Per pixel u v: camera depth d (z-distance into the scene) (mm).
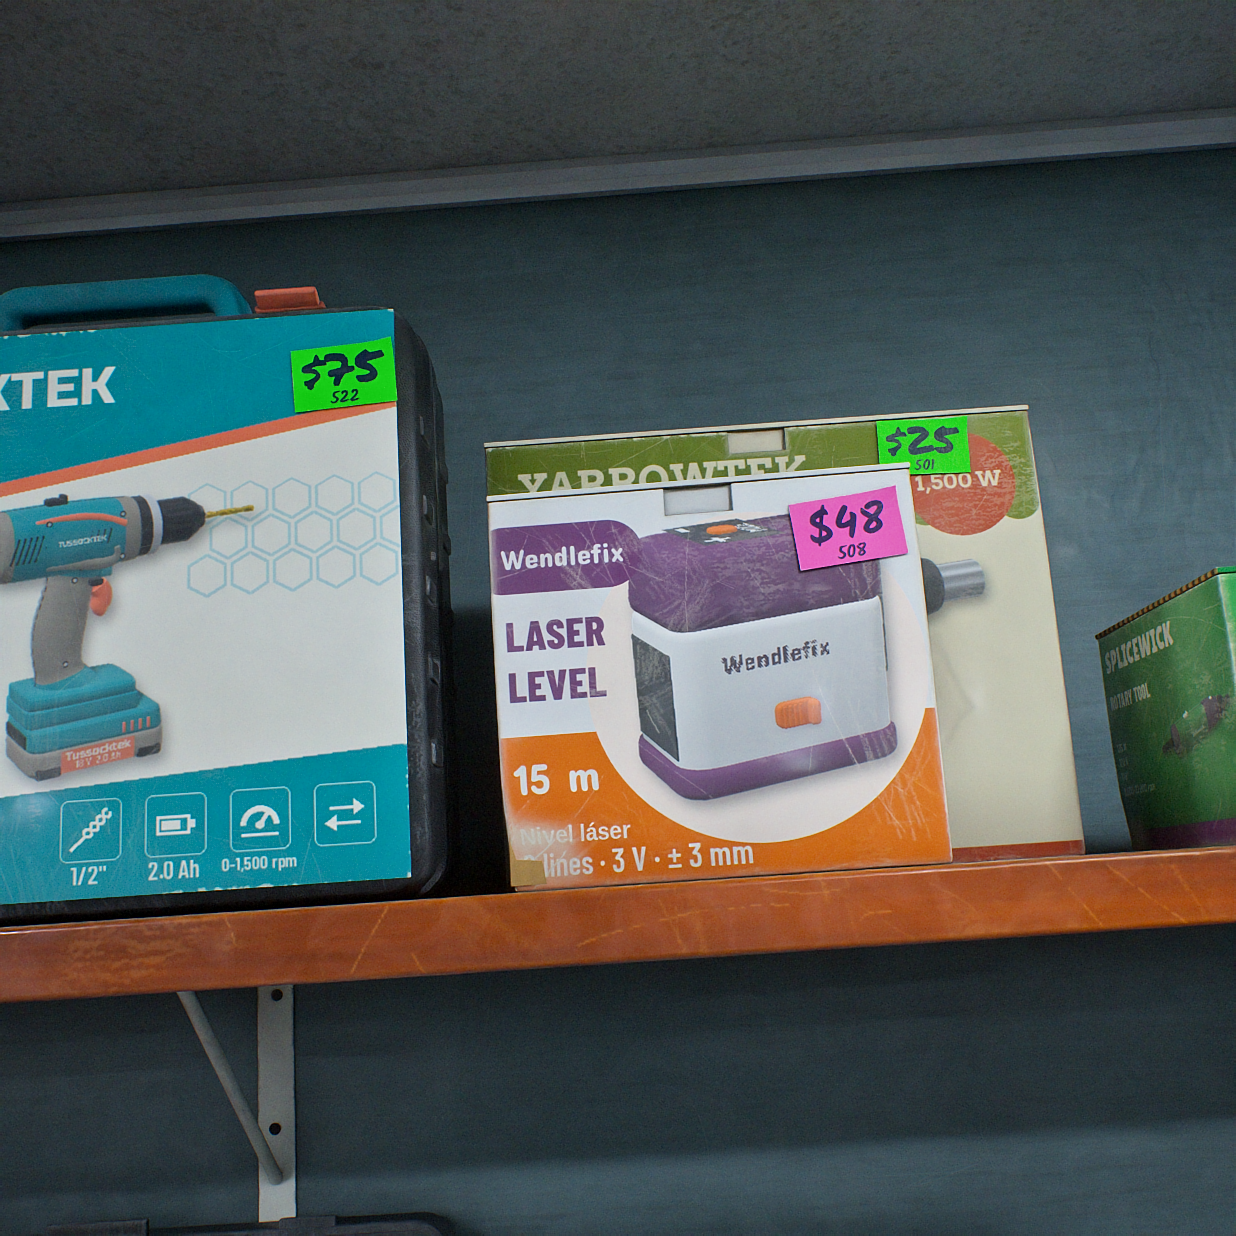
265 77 922
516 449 745
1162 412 1011
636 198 1063
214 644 619
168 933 562
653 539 617
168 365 649
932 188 1056
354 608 621
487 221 1064
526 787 596
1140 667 693
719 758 593
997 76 977
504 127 1000
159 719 612
